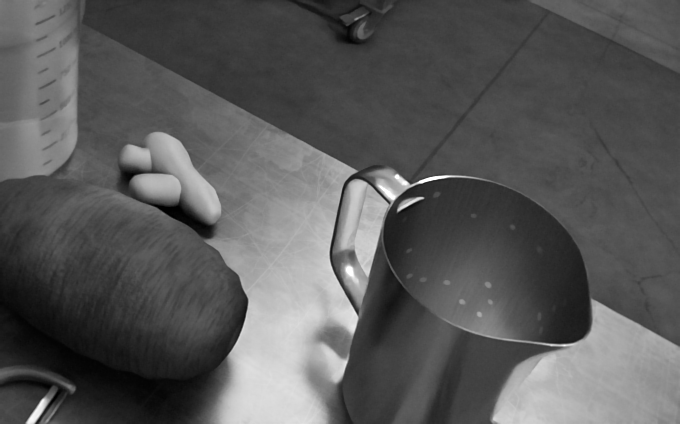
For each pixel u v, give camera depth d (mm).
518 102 2137
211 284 372
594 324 502
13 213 375
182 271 366
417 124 1962
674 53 2584
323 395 423
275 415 408
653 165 2060
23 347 404
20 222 370
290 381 425
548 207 1834
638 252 1785
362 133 1888
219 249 483
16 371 384
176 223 395
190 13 2120
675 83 2428
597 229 1814
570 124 2114
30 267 363
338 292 478
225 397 409
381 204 543
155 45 1978
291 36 2137
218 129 565
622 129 2155
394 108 1991
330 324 459
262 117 1853
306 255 494
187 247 381
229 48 2034
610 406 456
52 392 384
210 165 536
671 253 1808
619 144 2096
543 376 463
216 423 397
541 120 2097
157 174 491
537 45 2400
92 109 553
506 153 1953
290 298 467
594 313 510
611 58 2450
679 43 2652
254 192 526
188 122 564
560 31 2505
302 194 534
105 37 619
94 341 363
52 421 378
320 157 566
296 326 453
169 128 555
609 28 2606
